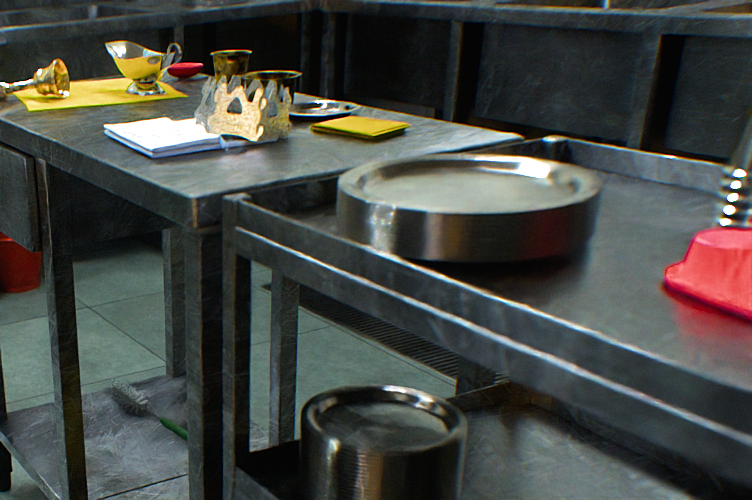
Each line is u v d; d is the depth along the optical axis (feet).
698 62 7.945
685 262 2.851
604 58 8.644
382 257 2.967
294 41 14.226
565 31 8.927
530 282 2.971
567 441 4.322
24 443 6.932
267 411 8.510
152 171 4.245
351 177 3.494
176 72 6.474
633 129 8.365
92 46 10.866
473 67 10.238
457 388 4.953
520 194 3.293
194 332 4.117
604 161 4.053
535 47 9.236
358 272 3.083
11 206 5.671
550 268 3.071
